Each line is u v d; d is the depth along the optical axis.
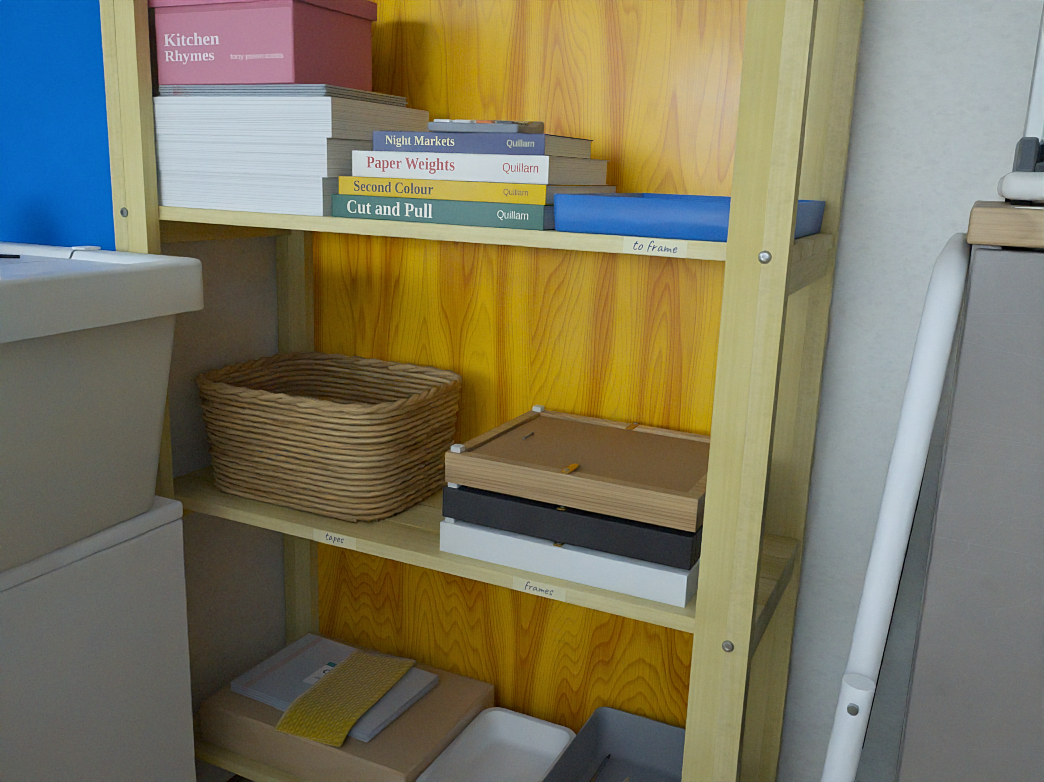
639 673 1.251
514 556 0.986
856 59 0.978
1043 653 0.636
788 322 1.056
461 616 1.362
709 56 1.057
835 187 1.006
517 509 0.974
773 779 1.173
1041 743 0.648
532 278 1.207
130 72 1.040
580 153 0.999
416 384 1.270
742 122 0.762
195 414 1.261
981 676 0.657
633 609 0.916
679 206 0.820
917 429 0.610
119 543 1.001
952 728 0.672
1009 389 0.614
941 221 1.007
